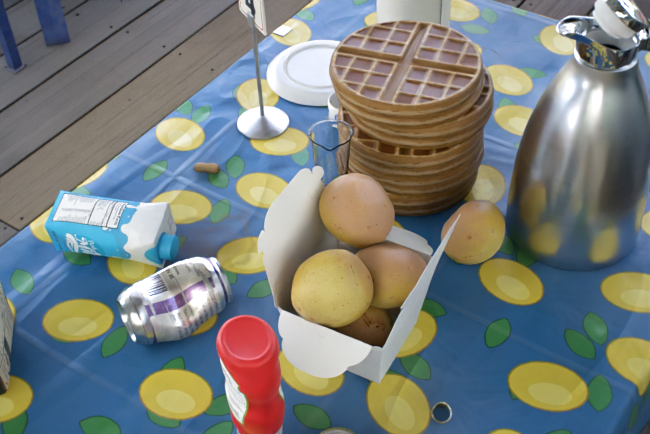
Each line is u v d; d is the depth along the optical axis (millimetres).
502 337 1045
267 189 1232
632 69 975
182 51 2768
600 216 1049
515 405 982
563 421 967
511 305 1077
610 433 957
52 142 2489
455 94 1057
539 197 1064
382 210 977
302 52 1429
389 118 1069
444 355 1031
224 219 1195
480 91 1103
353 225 966
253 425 897
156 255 1111
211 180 1249
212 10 2920
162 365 1035
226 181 1246
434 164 1102
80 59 2757
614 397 985
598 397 986
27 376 1033
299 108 1352
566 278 1104
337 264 921
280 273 970
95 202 1126
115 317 1087
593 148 1002
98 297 1110
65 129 2536
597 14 951
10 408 1004
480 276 1110
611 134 994
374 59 1112
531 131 1053
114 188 1244
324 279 917
